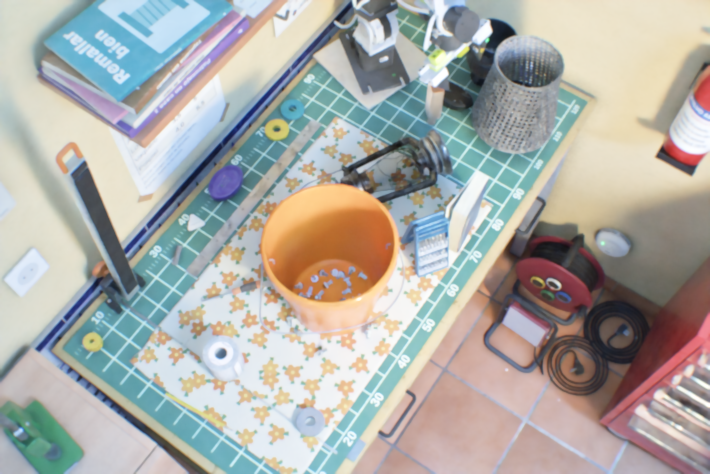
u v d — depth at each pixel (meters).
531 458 2.426
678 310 2.103
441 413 2.499
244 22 1.282
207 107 1.792
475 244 1.795
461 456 2.434
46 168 1.414
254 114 1.991
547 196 2.370
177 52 1.201
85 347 1.682
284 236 1.607
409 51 2.047
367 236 1.646
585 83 1.988
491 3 1.970
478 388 2.534
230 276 1.768
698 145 1.749
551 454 2.430
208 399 1.638
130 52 1.196
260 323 1.715
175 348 1.691
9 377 1.595
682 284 2.401
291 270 1.709
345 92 2.001
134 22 1.225
